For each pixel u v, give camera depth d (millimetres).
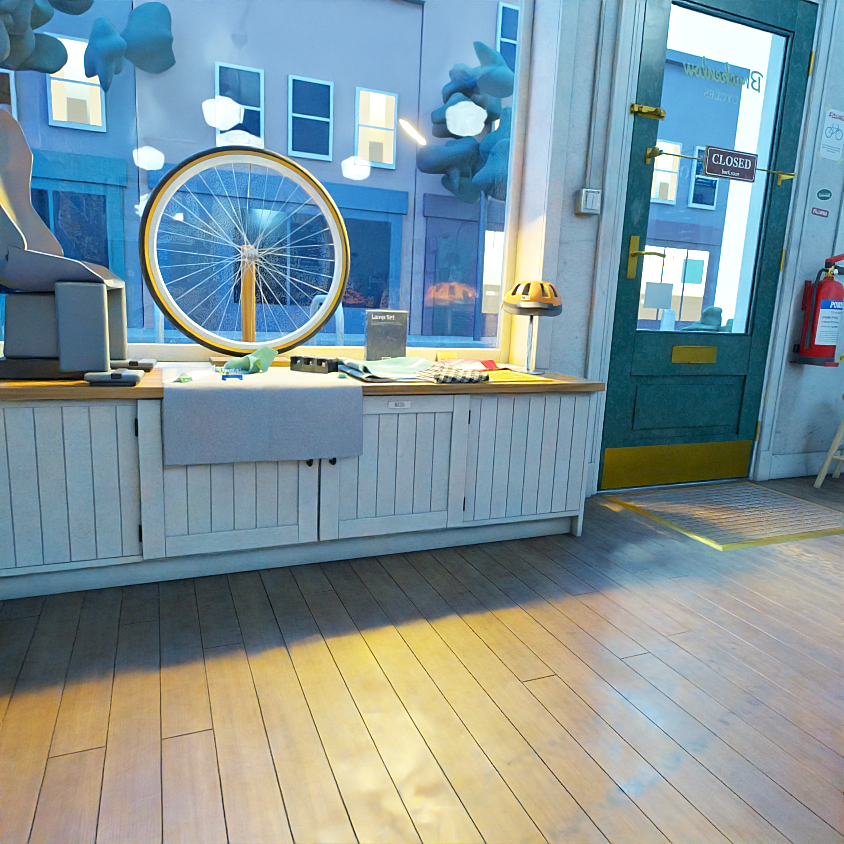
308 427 1697
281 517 1770
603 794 1038
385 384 1795
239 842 916
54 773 1030
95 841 910
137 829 931
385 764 1083
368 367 2002
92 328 1515
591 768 1096
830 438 3249
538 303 2118
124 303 1792
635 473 2783
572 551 2073
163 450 1615
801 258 2929
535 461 2081
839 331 3123
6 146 1649
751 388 2962
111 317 1784
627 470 2762
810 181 2828
